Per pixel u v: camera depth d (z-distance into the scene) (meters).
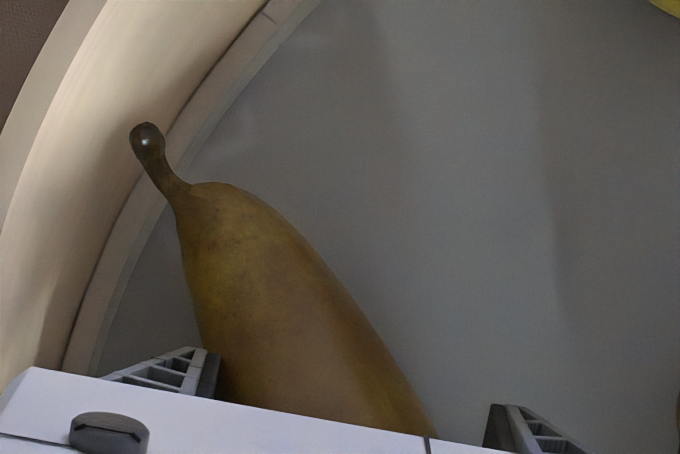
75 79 0.224
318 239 0.281
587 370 0.276
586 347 0.277
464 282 0.280
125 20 0.233
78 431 0.134
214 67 0.290
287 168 0.284
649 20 0.292
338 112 0.287
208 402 0.152
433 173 0.284
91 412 0.138
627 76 0.290
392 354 0.276
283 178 0.283
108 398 0.148
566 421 0.274
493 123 0.287
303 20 0.291
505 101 0.288
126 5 0.230
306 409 0.243
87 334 0.276
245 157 0.284
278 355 0.249
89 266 0.276
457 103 0.288
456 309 0.278
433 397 0.275
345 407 0.243
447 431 0.273
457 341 0.277
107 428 0.135
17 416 0.139
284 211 0.282
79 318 0.276
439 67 0.289
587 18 0.292
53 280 0.253
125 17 0.233
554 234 0.282
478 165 0.285
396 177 0.284
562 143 0.286
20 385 0.147
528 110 0.288
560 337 0.278
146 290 0.278
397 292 0.279
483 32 0.291
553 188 0.284
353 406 0.243
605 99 0.288
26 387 0.146
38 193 0.227
